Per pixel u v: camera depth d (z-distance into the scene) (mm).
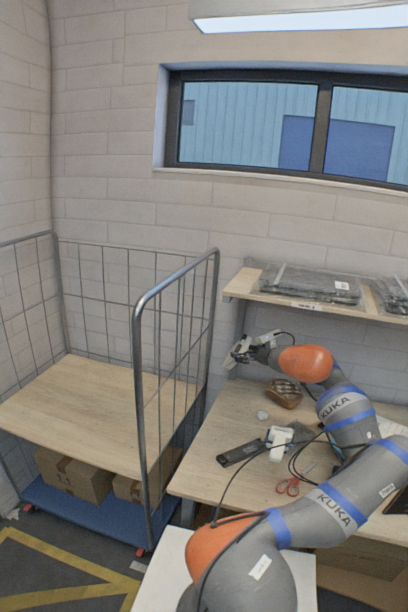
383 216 1163
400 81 1023
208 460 1137
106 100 1261
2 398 1476
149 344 1727
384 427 1304
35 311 1614
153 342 1714
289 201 1245
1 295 1382
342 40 942
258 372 1606
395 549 1172
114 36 1133
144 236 1481
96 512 1523
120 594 1271
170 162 1416
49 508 1507
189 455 1155
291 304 1047
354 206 1181
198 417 1848
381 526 867
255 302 1461
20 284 1384
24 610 1204
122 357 1819
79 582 1302
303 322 1434
